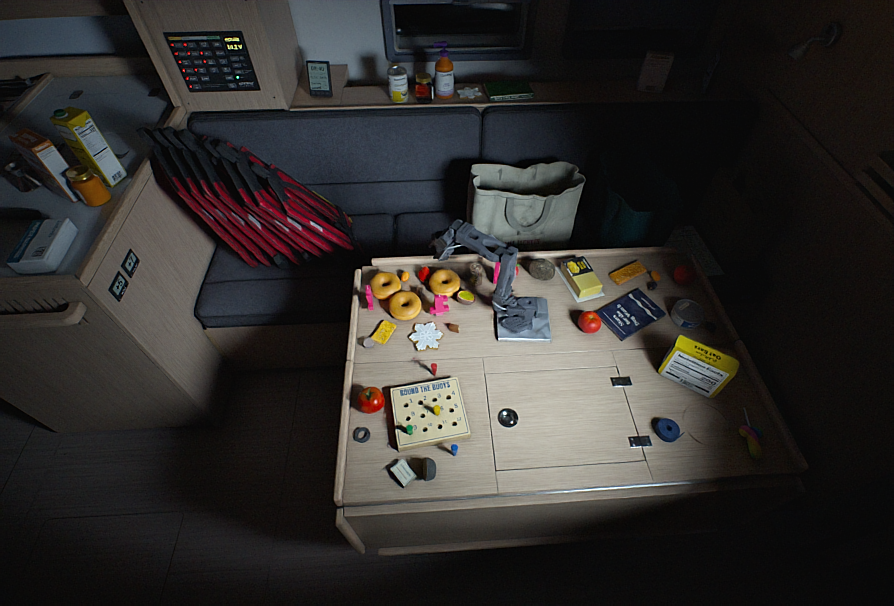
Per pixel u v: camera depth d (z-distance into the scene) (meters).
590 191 2.061
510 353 1.292
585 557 1.617
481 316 1.371
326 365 2.046
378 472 1.085
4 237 1.299
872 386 1.419
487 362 1.273
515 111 1.782
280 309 1.725
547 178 1.820
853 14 1.422
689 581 1.573
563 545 1.640
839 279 1.521
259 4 1.509
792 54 1.528
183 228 1.687
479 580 1.570
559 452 1.119
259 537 1.645
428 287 1.439
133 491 1.737
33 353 1.416
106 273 1.278
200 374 1.761
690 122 1.849
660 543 1.646
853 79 1.435
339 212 1.933
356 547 1.216
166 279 1.565
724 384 1.149
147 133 1.475
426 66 2.070
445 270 1.429
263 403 1.967
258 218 1.578
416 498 1.050
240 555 1.608
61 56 1.914
